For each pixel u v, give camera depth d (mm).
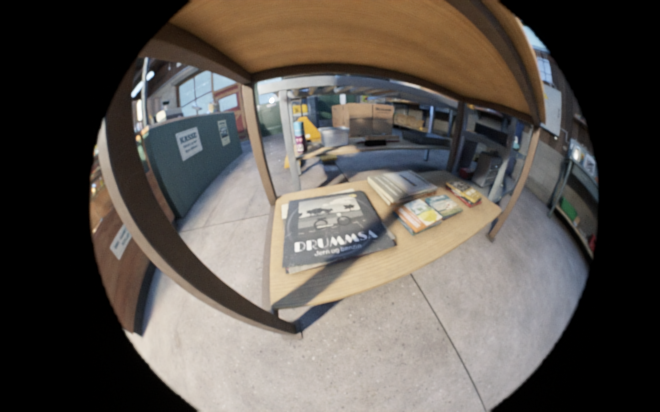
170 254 66
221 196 1070
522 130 951
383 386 177
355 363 259
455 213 492
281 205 592
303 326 365
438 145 1143
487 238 595
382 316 392
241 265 545
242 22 58
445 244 393
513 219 674
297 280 328
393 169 1365
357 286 316
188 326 212
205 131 1168
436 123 2958
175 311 228
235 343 254
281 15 77
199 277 99
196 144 1019
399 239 430
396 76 445
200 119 1013
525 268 338
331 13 94
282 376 197
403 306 412
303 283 322
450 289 426
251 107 380
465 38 77
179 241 84
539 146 702
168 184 625
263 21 78
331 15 100
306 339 327
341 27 143
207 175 1281
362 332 350
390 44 205
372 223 466
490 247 540
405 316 380
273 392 133
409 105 3537
